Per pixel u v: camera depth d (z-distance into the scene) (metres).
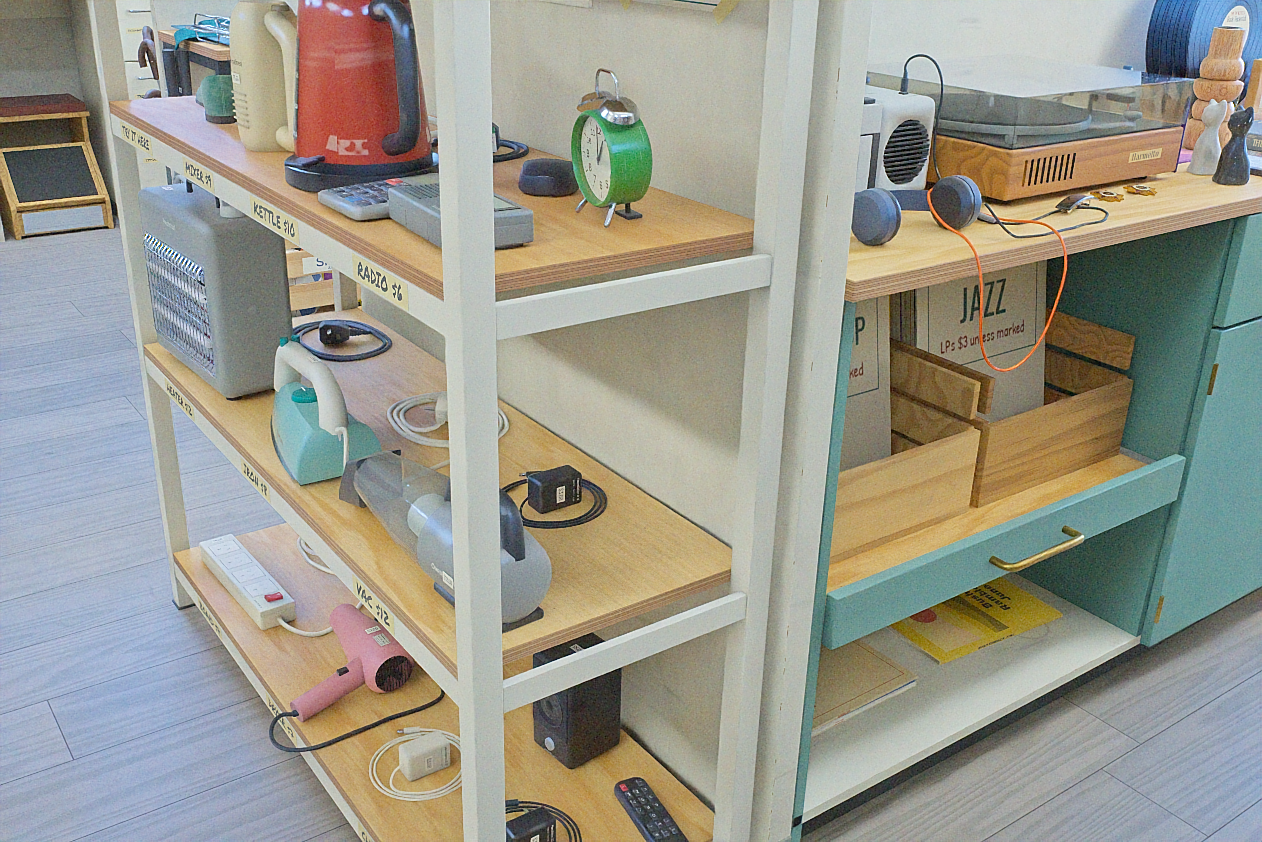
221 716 1.955
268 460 1.636
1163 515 1.950
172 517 2.170
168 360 1.969
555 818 1.586
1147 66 2.301
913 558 1.579
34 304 3.825
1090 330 1.949
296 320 2.167
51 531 2.496
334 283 2.226
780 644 1.452
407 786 1.637
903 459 1.632
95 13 1.824
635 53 1.437
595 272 1.146
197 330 1.808
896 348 1.843
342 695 1.780
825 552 1.462
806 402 1.321
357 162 1.335
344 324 2.067
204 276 1.737
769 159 1.202
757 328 1.272
